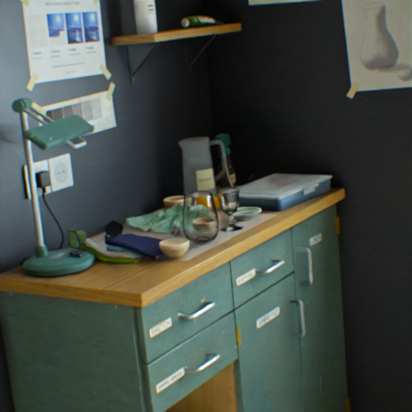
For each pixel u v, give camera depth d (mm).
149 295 1869
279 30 2697
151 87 2612
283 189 2523
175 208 2458
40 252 2104
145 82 2586
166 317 1961
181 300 2008
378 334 2753
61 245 2255
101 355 1961
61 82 2283
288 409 2478
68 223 2327
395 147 2584
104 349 1952
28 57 2178
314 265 2582
